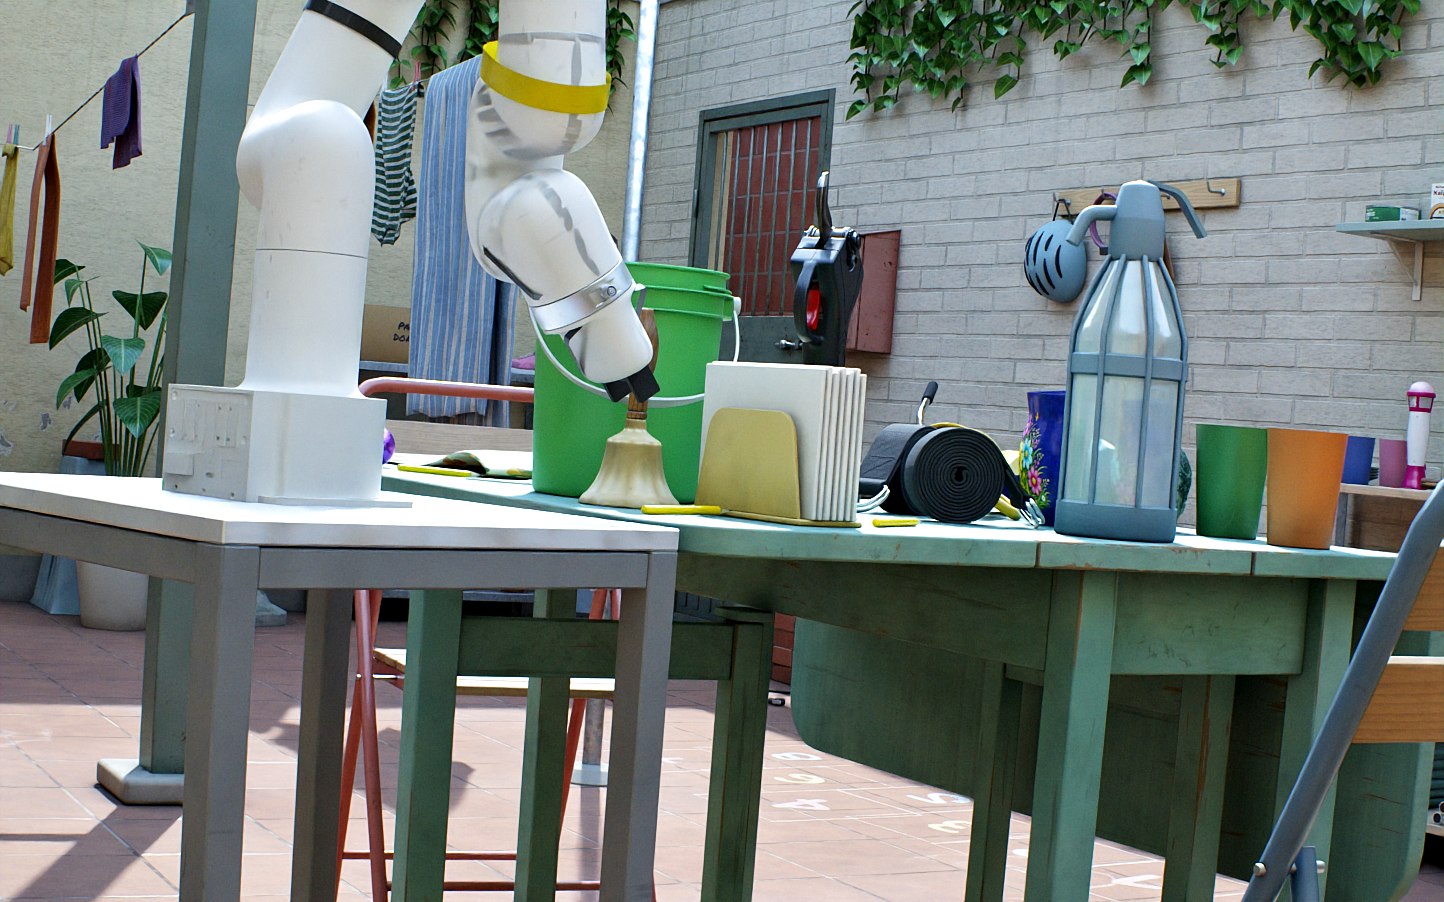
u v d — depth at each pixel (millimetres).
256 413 1454
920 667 2635
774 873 3966
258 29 7713
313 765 1788
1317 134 5330
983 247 6549
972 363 6566
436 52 7977
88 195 7448
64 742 4677
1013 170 6437
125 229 7521
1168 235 5814
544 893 2655
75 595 7157
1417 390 4656
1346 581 1912
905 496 2000
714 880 2178
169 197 7592
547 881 2656
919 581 1963
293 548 1312
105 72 7449
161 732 4147
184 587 4157
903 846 4319
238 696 1285
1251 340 5510
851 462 1672
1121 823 2292
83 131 7425
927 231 6811
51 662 5939
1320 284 5300
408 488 1994
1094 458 1808
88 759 4502
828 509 1658
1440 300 4948
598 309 1600
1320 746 1313
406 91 6059
